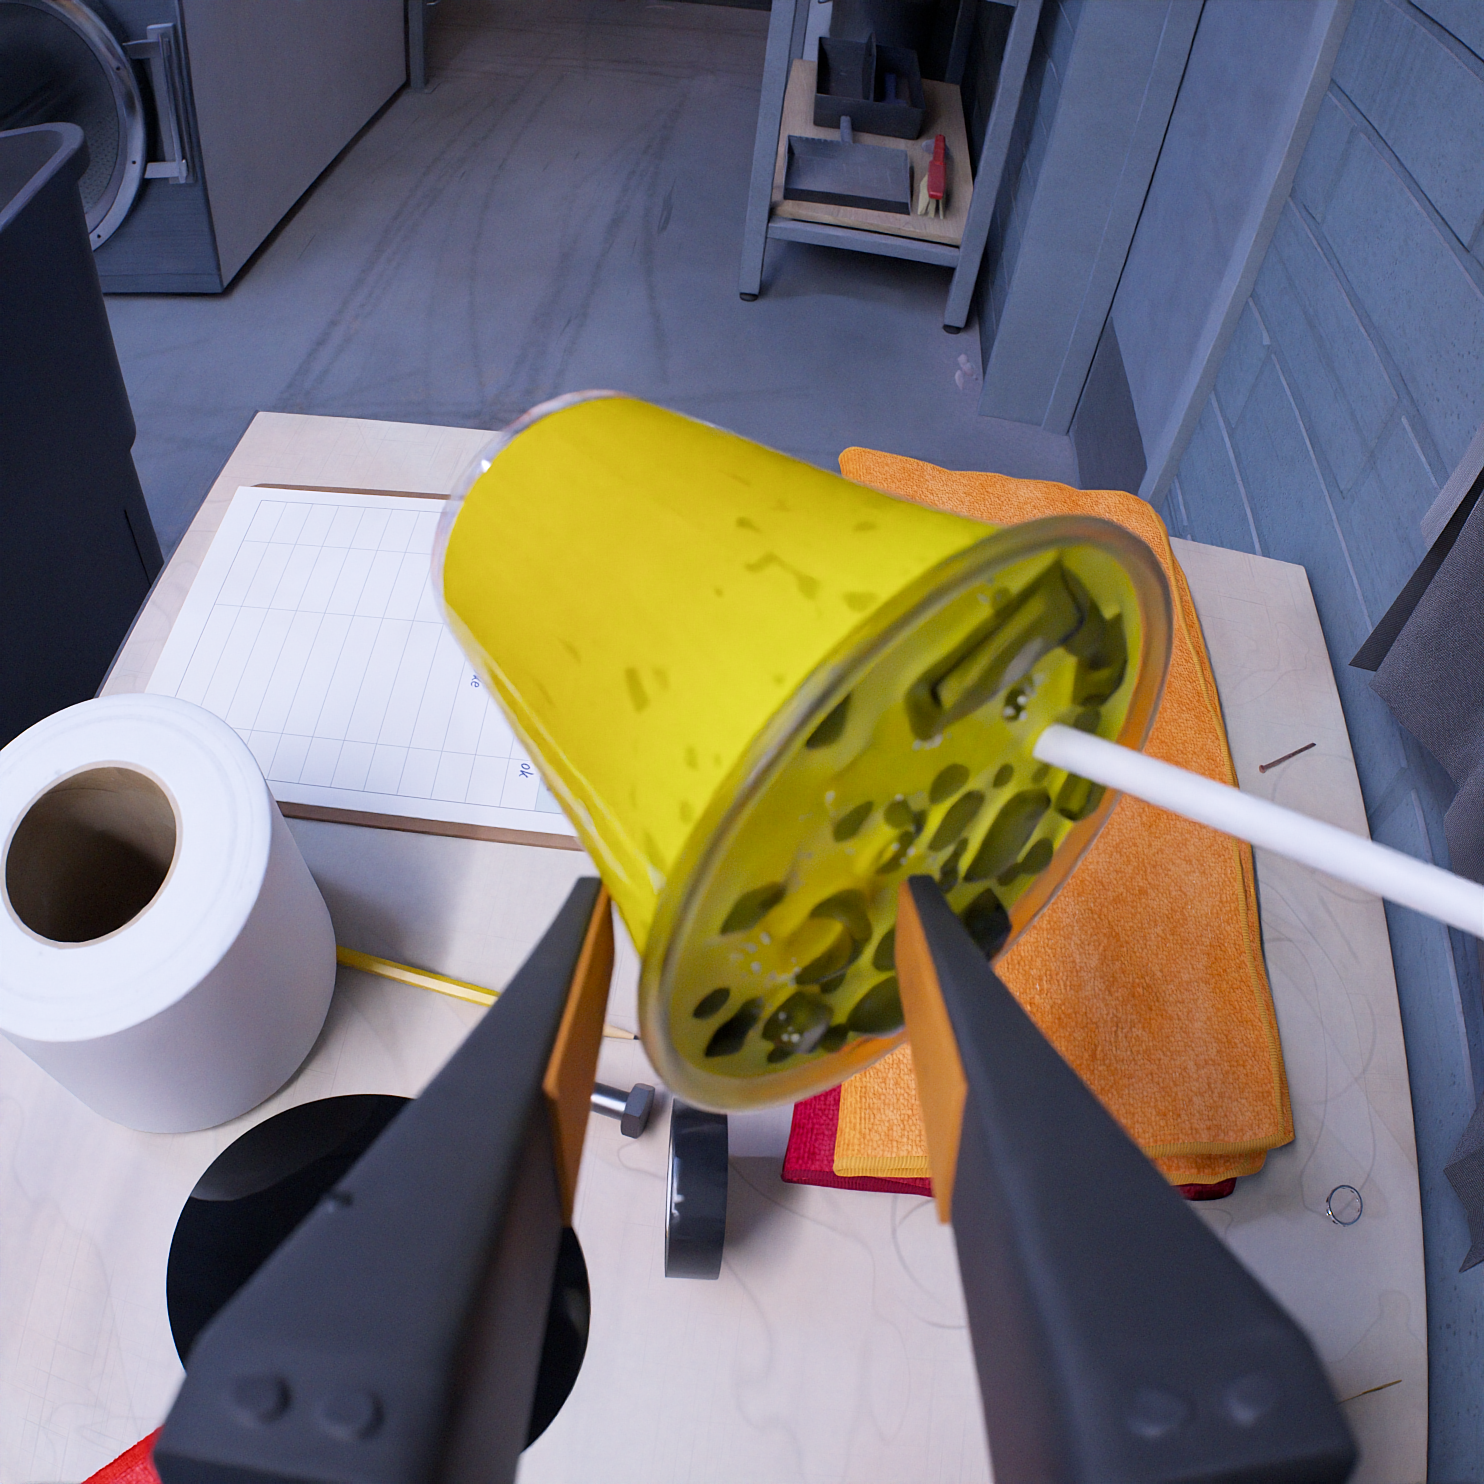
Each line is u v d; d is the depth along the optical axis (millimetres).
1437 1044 494
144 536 1151
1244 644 671
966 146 2337
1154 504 1054
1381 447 632
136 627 603
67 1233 409
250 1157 442
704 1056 159
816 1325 428
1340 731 639
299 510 660
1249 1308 76
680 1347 419
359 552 643
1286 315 777
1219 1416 66
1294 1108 497
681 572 150
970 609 137
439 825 546
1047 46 1734
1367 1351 424
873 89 2251
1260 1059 455
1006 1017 122
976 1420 407
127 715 437
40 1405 361
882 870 157
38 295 812
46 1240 405
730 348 2092
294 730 568
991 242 2153
